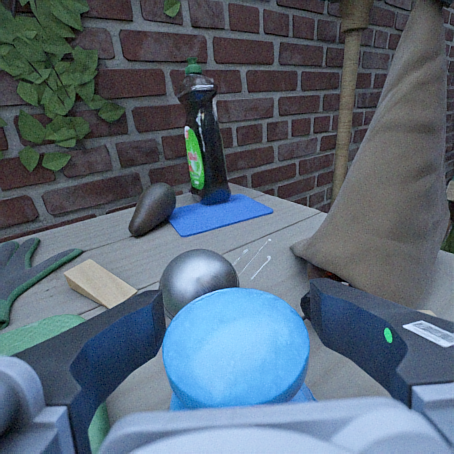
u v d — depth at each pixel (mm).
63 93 497
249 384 90
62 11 458
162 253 372
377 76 1080
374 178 219
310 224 423
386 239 212
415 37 215
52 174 533
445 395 53
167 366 103
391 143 216
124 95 564
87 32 493
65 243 426
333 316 110
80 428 61
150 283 310
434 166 220
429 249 233
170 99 627
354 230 221
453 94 1601
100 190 597
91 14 487
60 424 56
